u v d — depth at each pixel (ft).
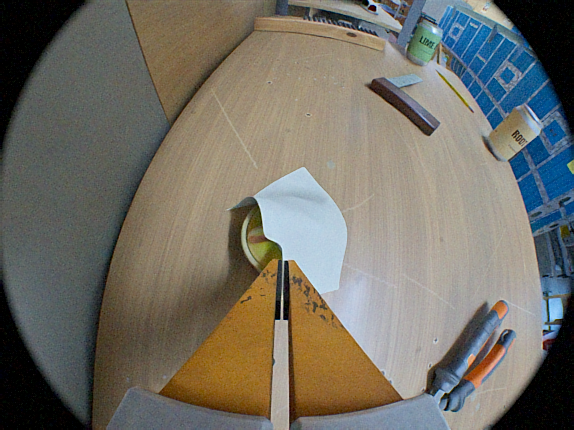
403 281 0.515
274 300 0.213
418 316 0.475
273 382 0.388
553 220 2.337
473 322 0.466
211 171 0.592
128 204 0.557
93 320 0.380
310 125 0.702
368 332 0.454
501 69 2.764
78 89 0.240
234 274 0.487
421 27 0.923
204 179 0.579
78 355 0.286
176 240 0.502
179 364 0.376
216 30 0.724
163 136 0.674
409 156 0.705
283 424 0.336
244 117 0.692
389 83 0.823
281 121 0.697
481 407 0.319
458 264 0.549
